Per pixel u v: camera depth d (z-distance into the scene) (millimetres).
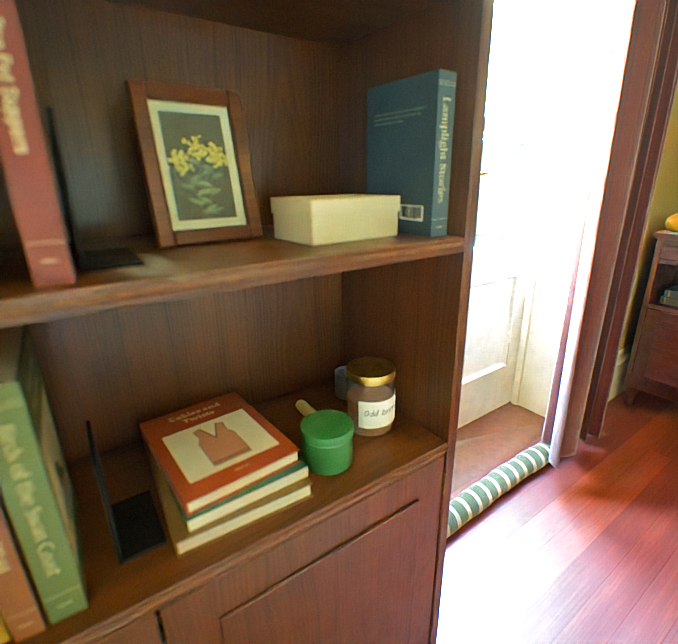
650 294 1686
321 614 563
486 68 477
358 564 582
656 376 1717
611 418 1754
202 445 545
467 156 510
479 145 503
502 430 1663
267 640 513
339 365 852
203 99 477
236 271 368
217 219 503
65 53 476
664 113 1127
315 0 489
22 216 293
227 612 468
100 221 541
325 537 533
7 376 330
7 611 349
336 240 494
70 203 330
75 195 517
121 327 589
